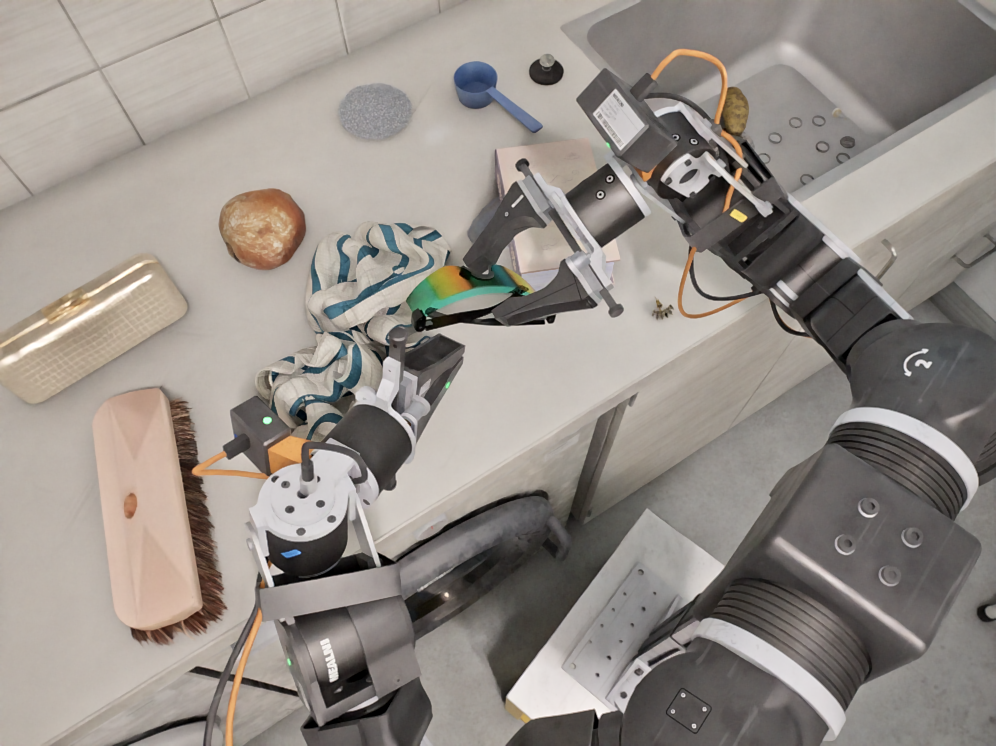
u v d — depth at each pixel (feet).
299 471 1.683
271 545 1.659
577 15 3.723
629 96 1.874
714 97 4.631
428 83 3.537
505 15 3.723
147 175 3.313
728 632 1.626
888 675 5.273
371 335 2.813
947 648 5.347
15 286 3.077
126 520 2.435
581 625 3.931
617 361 2.935
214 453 2.779
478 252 2.293
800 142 4.483
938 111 3.460
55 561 2.615
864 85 4.488
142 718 3.250
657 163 1.951
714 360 3.715
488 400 2.866
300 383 2.714
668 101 4.569
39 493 2.716
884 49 4.260
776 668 1.544
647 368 2.922
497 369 2.921
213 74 3.300
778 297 2.515
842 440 1.852
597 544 5.656
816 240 2.337
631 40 3.971
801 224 2.287
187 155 3.359
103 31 2.895
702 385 4.000
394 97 3.479
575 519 5.735
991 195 4.349
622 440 3.958
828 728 1.557
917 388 1.843
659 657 3.448
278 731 5.128
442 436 2.806
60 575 2.595
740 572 1.724
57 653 2.490
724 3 4.170
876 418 1.818
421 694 1.814
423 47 3.633
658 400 3.714
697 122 2.063
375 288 2.913
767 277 2.386
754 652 1.571
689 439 5.056
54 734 2.389
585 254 2.105
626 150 1.851
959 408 1.771
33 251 3.148
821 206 3.242
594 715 1.759
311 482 1.627
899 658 1.549
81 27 2.838
